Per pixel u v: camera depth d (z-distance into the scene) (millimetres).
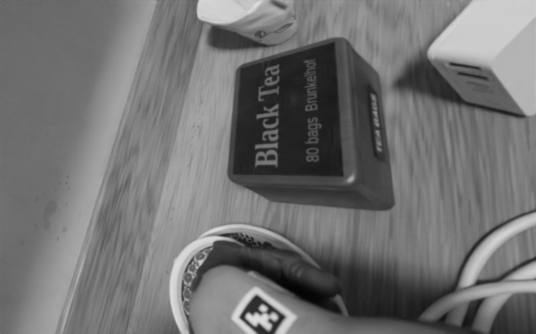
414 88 233
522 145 181
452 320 172
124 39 412
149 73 407
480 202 185
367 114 223
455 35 173
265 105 264
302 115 235
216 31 436
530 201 171
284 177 227
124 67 406
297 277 151
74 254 345
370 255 214
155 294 340
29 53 350
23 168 331
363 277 213
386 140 229
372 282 208
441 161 205
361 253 218
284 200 263
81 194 357
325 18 313
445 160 204
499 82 166
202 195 344
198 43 455
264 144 250
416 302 189
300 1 345
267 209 282
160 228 372
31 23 356
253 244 268
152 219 382
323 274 144
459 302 170
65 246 341
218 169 341
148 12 436
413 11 254
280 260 161
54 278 332
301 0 345
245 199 302
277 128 247
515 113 189
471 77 177
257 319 114
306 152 222
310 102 234
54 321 326
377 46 265
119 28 410
